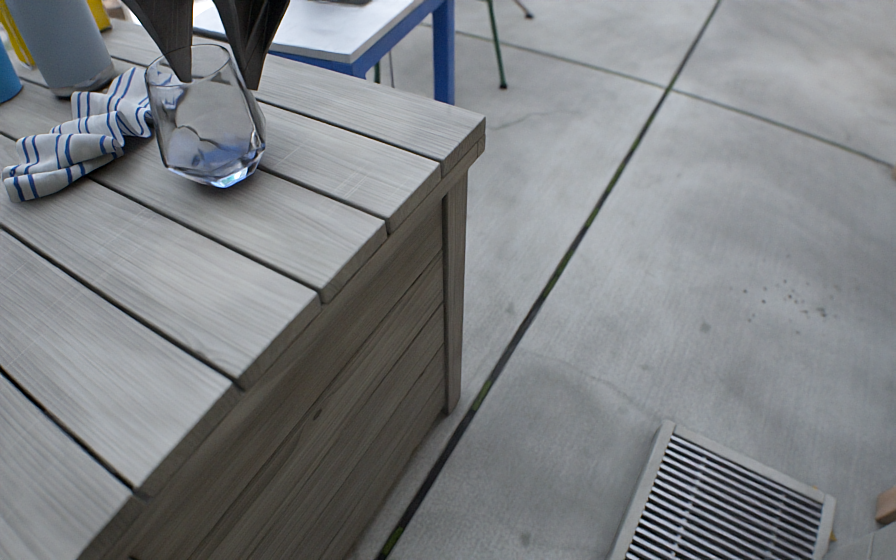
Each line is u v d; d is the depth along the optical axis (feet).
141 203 1.453
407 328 1.947
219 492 1.291
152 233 1.355
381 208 1.388
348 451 1.940
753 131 4.716
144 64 1.961
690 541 2.564
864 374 3.120
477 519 2.682
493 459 2.874
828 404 3.006
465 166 1.665
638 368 3.200
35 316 1.196
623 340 3.327
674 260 3.733
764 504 2.656
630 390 3.110
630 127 4.741
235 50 1.225
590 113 4.885
